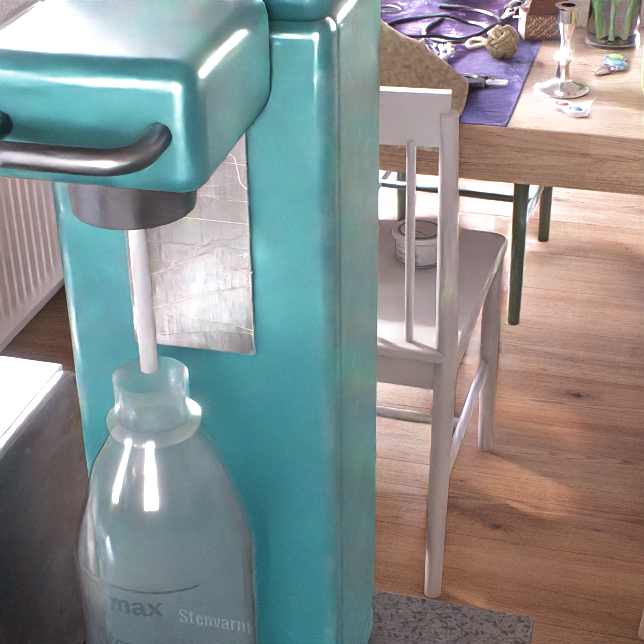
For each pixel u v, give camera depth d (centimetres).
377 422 263.8
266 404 63.7
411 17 248.2
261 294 60.7
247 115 51.2
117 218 50.4
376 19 63.1
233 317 61.3
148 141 44.4
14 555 71.7
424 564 226.1
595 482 245.7
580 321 298.0
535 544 230.3
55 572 77.3
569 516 237.0
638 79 219.3
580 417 264.4
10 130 47.2
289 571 68.6
